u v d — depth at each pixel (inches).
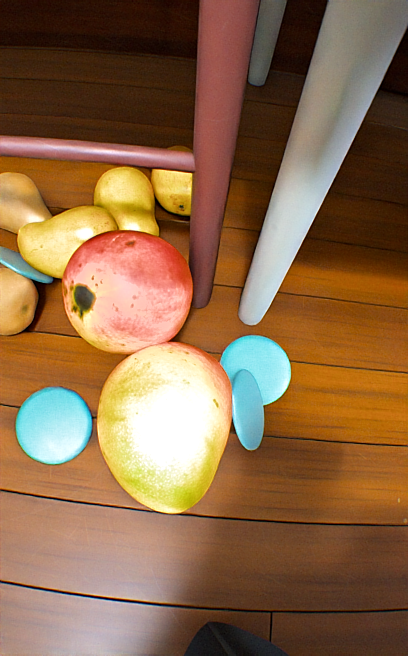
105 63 27.76
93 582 15.37
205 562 16.04
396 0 7.43
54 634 14.40
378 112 28.02
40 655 14.01
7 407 17.89
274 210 13.91
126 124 25.32
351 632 15.19
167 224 22.46
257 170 24.57
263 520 17.02
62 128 24.83
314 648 14.87
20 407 18.09
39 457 17.00
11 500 16.34
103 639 14.51
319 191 12.50
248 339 19.77
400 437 18.74
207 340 19.96
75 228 17.96
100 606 15.02
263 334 20.32
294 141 11.52
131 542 16.13
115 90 26.60
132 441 14.02
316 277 21.88
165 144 24.85
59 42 27.92
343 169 25.27
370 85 9.31
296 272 21.90
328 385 19.52
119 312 14.64
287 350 20.08
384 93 29.06
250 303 18.76
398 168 25.83
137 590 15.39
